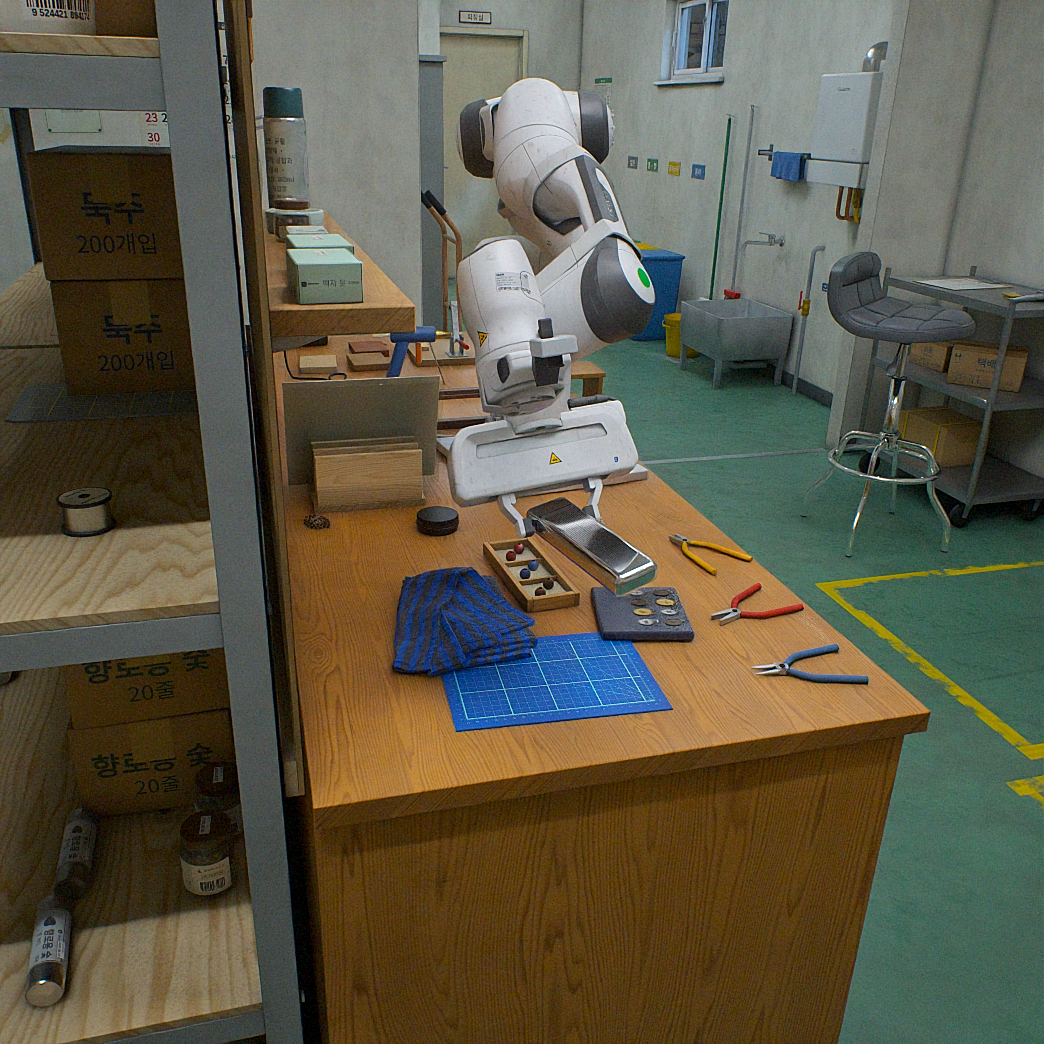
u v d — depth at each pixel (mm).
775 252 5729
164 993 987
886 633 2983
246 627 813
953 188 4230
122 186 1257
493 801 969
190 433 1208
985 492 3728
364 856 952
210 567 859
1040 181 3807
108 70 638
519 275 1017
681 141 6800
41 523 939
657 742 1001
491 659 1126
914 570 3409
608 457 1012
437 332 2247
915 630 3006
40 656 778
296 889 1951
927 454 3483
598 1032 1144
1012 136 3924
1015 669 2804
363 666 1124
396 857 963
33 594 804
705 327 5620
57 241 1264
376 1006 1033
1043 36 3736
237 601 802
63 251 1270
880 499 4043
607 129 1310
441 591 1235
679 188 6892
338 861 945
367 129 3506
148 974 1008
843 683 1114
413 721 1025
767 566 3412
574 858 1027
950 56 3995
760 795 1066
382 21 3386
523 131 1173
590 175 1106
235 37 819
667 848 1059
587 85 8471
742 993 1188
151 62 643
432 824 959
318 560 1385
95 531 917
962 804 2242
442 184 5105
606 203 1092
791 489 4128
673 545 1462
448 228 8880
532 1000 1093
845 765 1084
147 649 800
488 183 8822
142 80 645
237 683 831
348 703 1054
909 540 3653
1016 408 3558
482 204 8879
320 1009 1367
